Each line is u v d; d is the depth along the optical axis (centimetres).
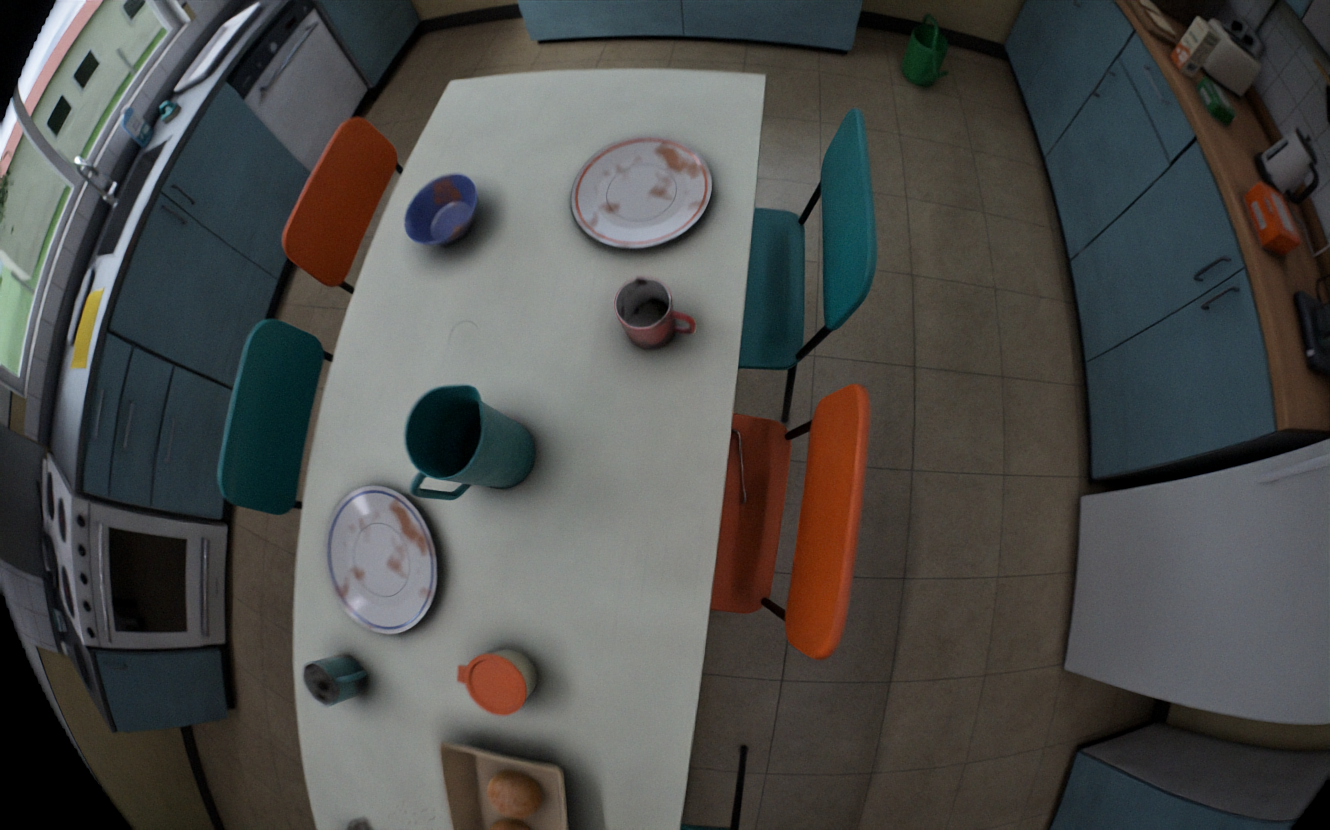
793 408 150.5
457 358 77.9
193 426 116.2
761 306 110.9
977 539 136.0
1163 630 79.2
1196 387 87.6
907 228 169.4
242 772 96.4
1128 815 62.5
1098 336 135.3
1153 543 93.8
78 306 69.1
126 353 82.4
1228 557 64.7
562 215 85.8
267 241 149.4
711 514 69.9
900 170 177.7
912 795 109.5
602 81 96.8
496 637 64.1
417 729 58.1
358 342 79.4
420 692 60.4
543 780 56.1
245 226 135.3
